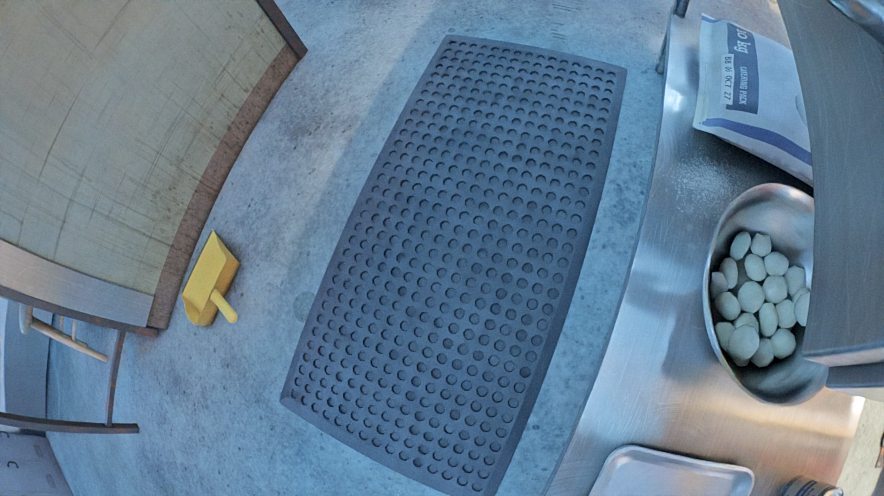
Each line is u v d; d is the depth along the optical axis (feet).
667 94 1.991
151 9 1.740
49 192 1.366
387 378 2.429
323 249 2.857
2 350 2.043
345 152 3.122
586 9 3.256
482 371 2.347
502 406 2.251
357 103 3.290
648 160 2.634
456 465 2.170
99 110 1.666
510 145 2.854
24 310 1.800
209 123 2.892
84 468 2.522
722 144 1.829
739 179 1.747
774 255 1.485
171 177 2.647
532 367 2.302
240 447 2.422
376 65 3.422
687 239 1.710
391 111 3.178
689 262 1.673
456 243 2.676
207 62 2.579
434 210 2.786
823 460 1.089
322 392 2.463
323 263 2.818
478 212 2.702
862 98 0.197
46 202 1.351
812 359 0.241
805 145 1.404
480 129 2.925
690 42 2.100
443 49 3.300
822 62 0.277
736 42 1.689
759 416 1.330
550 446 2.132
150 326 2.861
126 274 2.332
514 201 2.702
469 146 2.890
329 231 2.898
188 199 2.923
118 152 1.989
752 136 1.560
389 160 2.977
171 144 2.535
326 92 3.430
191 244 3.096
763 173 1.726
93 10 1.201
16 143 0.926
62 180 1.478
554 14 3.286
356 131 3.177
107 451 2.573
